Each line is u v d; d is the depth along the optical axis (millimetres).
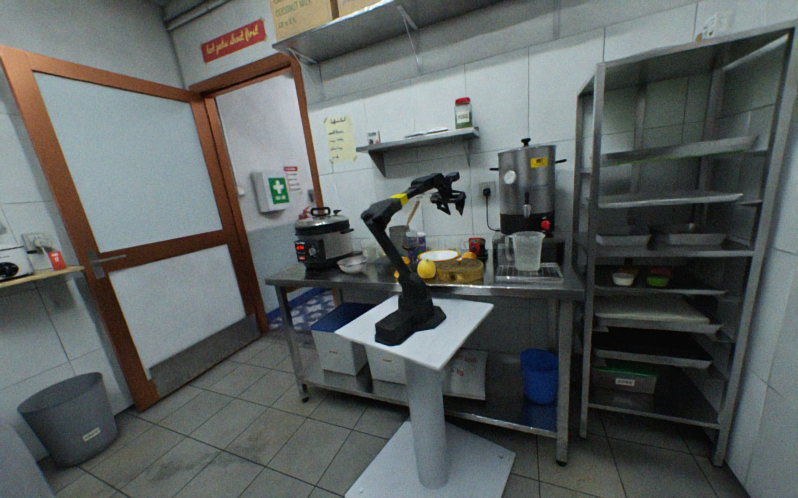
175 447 1512
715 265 1195
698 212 1235
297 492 1213
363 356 1732
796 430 847
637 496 1063
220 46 1981
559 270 1122
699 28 1115
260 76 1969
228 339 2335
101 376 1575
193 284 2103
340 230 1583
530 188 1179
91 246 1599
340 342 1615
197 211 2139
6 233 1435
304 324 2785
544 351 1390
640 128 1249
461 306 1095
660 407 1197
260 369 2125
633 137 1276
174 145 2001
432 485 1146
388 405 1638
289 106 3208
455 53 1458
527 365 1420
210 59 2042
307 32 1421
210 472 1348
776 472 916
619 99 1259
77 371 1658
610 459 1206
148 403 1834
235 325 2393
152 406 1851
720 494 1041
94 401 1503
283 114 3126
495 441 1345
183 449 1494
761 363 968
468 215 1639
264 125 2893
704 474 1113
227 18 1903
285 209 3139
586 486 1115
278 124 3060
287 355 2273
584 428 1295
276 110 3037
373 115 1695
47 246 1539
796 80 801
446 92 1514
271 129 2974
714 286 1078
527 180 1175
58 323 1593
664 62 955
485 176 1551
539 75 1345
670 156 970
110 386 1790
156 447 1525
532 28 1315
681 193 1220
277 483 1261
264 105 2896
